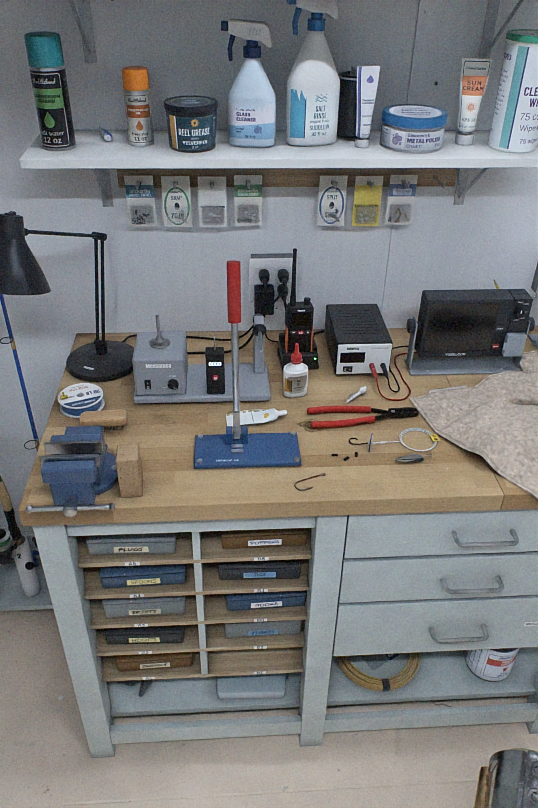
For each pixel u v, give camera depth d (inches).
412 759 71.04
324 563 55.84
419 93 59.10
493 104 60.01
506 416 55.70
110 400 60.61
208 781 68.89
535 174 63.83
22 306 68.12
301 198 63.70
